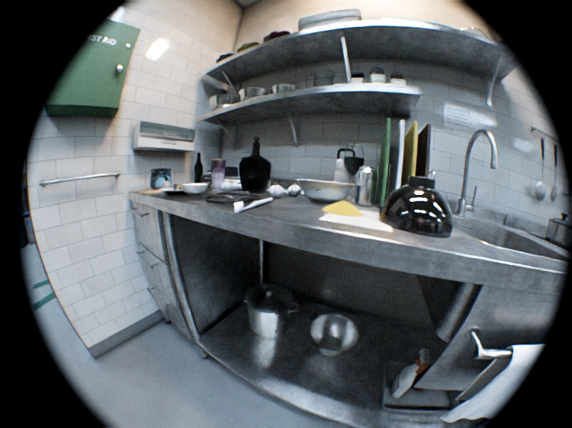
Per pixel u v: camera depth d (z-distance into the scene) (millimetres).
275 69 868
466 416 112
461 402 280
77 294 400
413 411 316
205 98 952
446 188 655
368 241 215
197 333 668
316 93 620
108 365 422
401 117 679
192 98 864
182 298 598
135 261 740
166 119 759
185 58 690
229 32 863
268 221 278
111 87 345
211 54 837
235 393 568
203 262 725
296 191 617
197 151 1031
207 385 574
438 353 578
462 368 173
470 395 132
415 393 410
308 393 488
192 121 926
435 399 349
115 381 367
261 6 774
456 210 592
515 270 117
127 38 279
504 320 133
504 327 132
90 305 460
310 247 254
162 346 710
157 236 545
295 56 726
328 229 238
